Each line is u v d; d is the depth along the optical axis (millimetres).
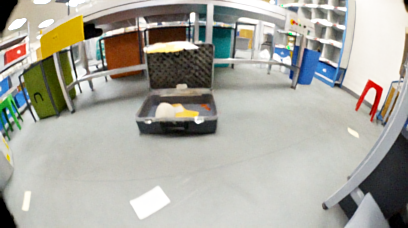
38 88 566
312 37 1854
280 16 916
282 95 1231
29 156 340
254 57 2959
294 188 462
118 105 966
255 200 438
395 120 120
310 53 1328
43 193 239
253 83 1440
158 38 1448
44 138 527
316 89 1521
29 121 628
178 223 359
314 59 1400
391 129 134
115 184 441
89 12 513
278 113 952
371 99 1209
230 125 817
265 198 441
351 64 1496
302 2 1808
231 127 802
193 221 370
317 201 388
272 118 895
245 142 701
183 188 477
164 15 1205
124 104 981
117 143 636
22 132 463
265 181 506
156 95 930
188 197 447
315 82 1814
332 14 1345
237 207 418
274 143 695
